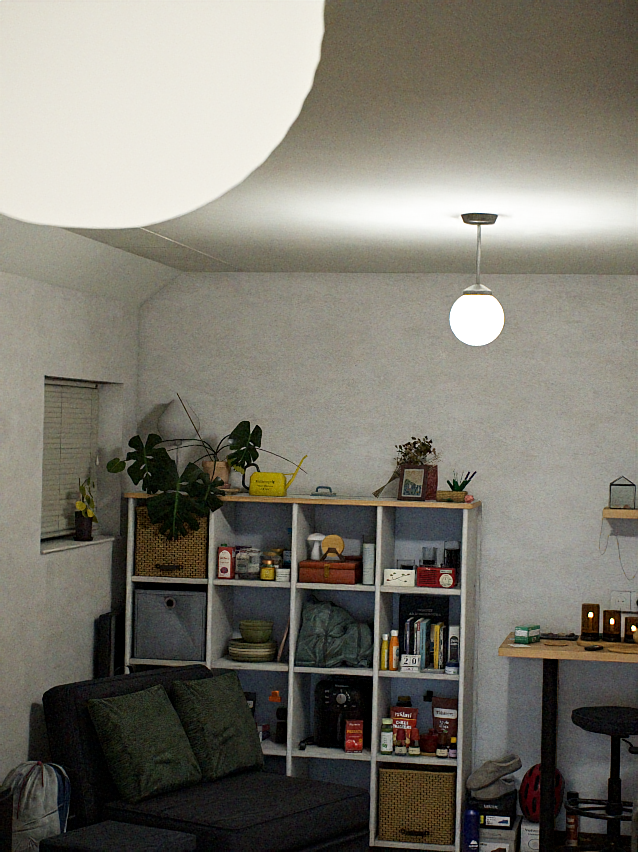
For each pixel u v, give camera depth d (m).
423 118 3.922
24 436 6.570
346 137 4.201
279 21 1.343
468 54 3.249
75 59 1.272
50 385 7.162
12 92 1.288
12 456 6.453
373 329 7.779
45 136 1.310
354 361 7.794
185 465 7.936
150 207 1.402
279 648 7.828
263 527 7.846
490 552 7.674
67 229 6.345
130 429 7.888
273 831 6.313
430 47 3.198
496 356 7.675
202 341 7.925
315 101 3.750
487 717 7.672
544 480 7.632
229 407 7.900
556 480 7.623
